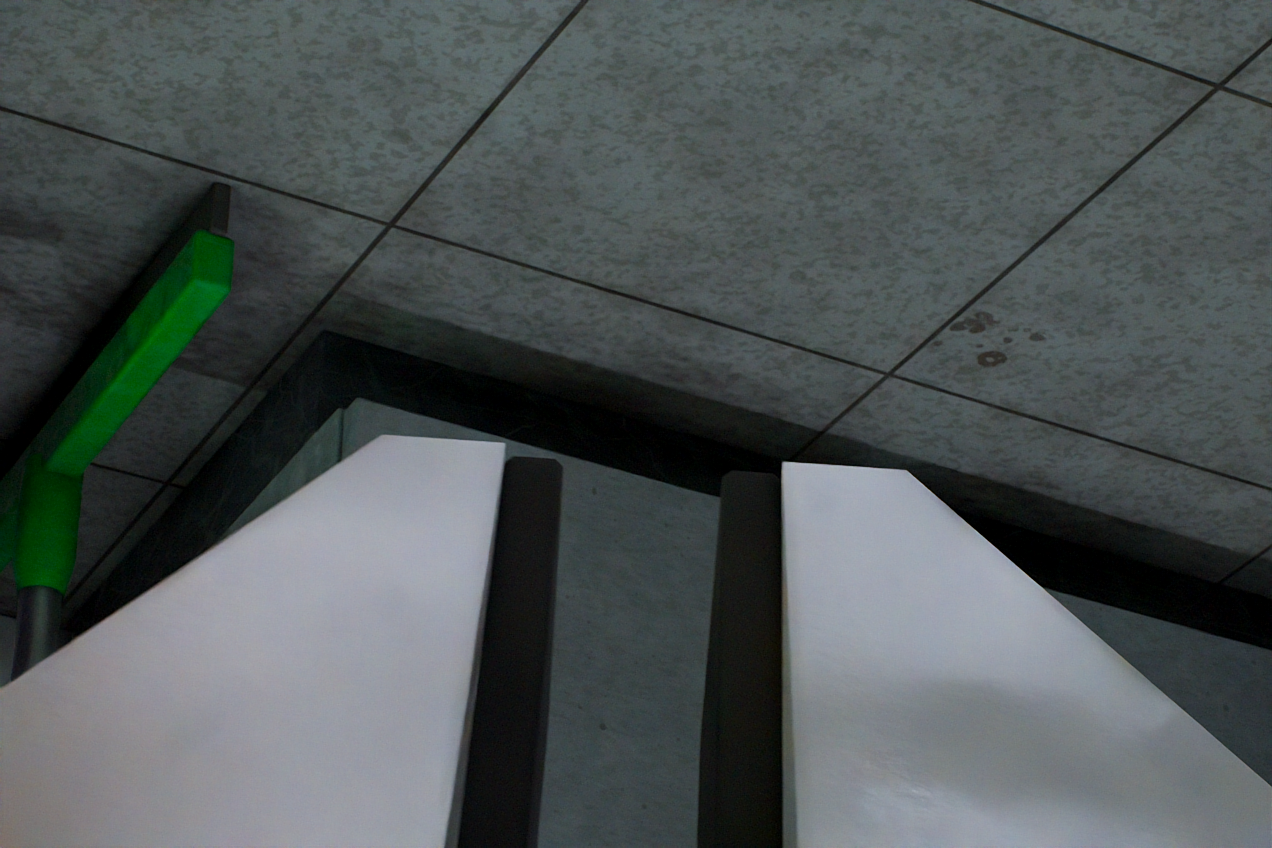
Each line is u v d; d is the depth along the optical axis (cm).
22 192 182.1
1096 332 193.2
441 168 180.3
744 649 11.2
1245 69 173.1
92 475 206.4
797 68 173.1
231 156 179.4
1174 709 10.6
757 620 11.4
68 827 9.4
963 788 10.0
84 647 10.5
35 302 190.9
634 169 180.3
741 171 180.5
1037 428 201.7
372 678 10.4
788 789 10.3
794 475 12.1
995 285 189.3
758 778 10.6
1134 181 181.1
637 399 199.2
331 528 11.4
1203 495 208.1
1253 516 210.2
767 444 203.3
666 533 188.8
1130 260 187.2
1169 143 178.3
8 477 199.5
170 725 10.0
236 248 186.4
